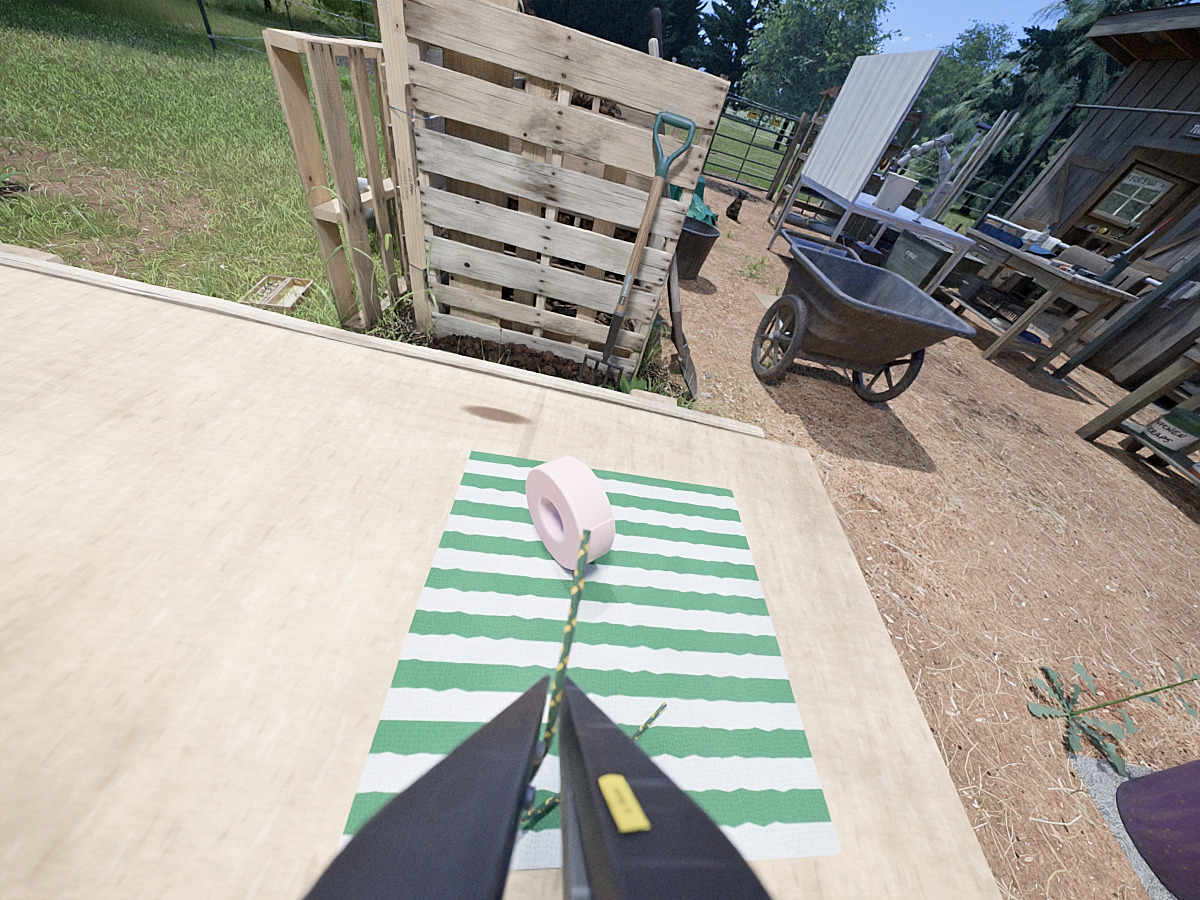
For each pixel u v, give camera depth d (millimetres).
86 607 186
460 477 292
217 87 4278
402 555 241
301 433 286
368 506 258
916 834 200
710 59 47557
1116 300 3363
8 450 228
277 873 145
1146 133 4533
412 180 1494
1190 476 2483
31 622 177
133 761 155
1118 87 4883
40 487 219
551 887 159
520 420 350
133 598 193
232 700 176
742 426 486
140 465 241
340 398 319
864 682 252
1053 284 3383
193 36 5948
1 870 130
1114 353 4437
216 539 222
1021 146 20782
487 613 227
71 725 158
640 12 47581
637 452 356
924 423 2538
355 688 189
